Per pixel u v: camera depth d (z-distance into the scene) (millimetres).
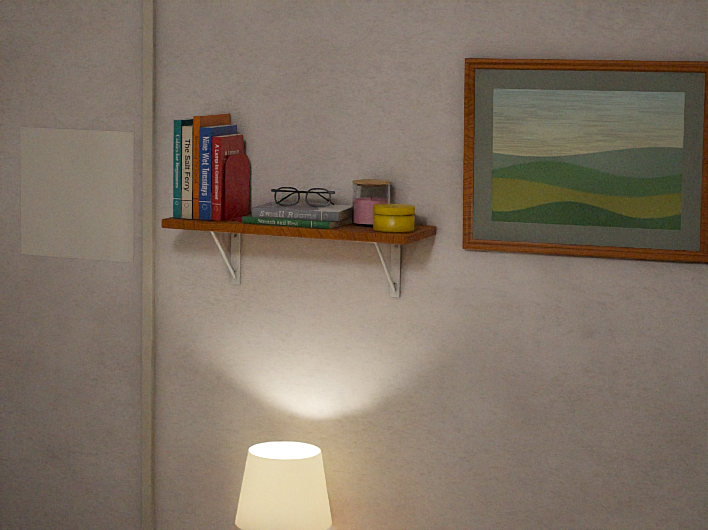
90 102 3942
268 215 3626
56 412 4077
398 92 3667
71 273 4015
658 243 3489
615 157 3498
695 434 3523
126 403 4004
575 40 3514
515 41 3560
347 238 3544
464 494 3724
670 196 3468
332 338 3793
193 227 3670
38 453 4110
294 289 3812
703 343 3494
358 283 3754
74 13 3929
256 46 3774
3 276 4085
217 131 3678
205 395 3926
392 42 3658
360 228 3591
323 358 3807
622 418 3575
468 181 3613
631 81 3463
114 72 3910
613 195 3511
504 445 3677
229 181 3686
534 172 3565
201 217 3683
